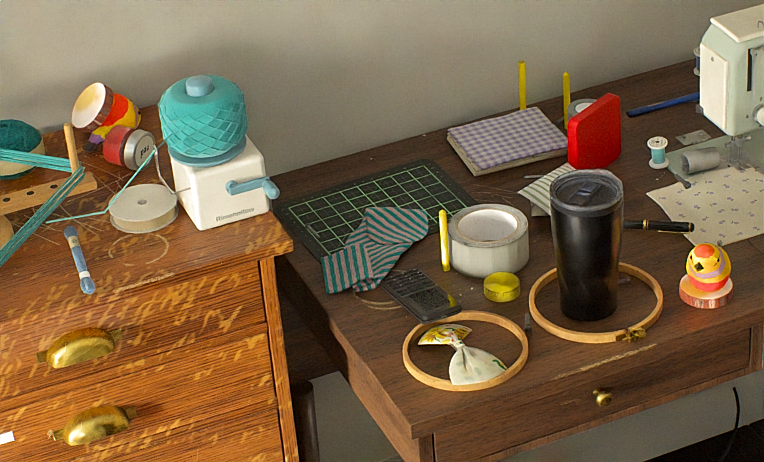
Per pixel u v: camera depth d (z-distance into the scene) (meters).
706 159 2.731
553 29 2.924
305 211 2.731
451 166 2.808
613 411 2.496
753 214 2.645
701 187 2.710
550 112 2.915
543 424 2.459
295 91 2.800
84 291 2.318
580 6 2.924
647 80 2.974
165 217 2.431
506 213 2.610
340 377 3.079
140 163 2.531
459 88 2.908
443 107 2.913
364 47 2.811
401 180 2.781
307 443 2.999
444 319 2.493
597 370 2.409
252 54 2.744
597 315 2.468
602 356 2.415
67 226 2.436
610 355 2.415
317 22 2.761
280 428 2.553
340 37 2.787
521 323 2.484
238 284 2.413
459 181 2.773
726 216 2.646
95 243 2.410
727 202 2.675
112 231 2.430
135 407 2.440
